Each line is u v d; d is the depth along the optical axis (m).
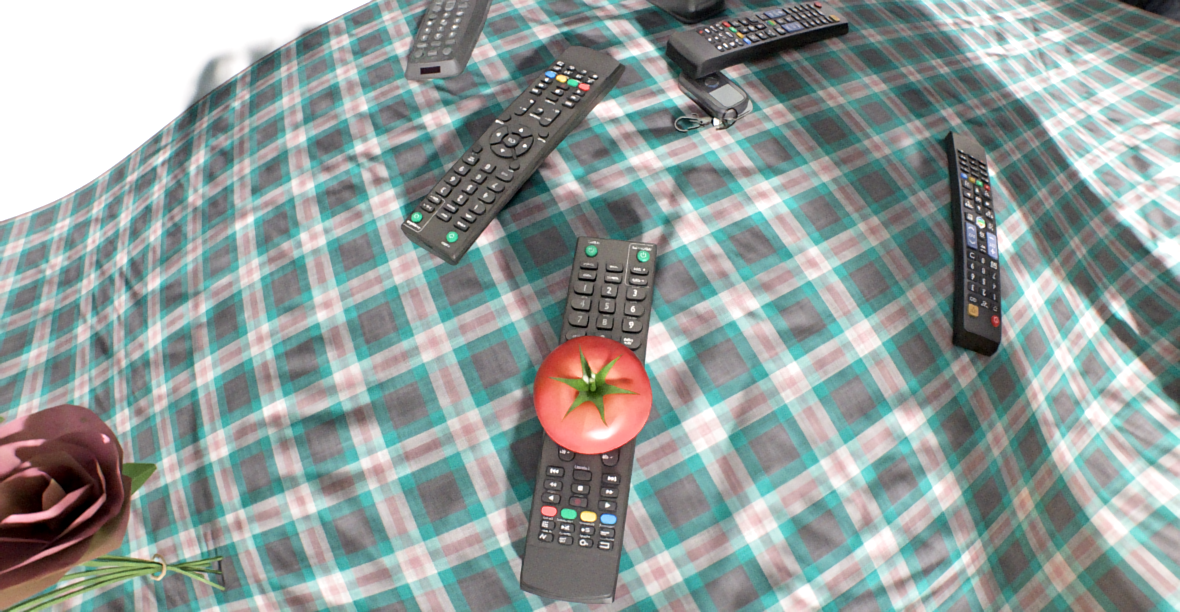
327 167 0.422
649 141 0.415
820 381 0.331
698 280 0.364
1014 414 0.308
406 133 0.432
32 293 0.392
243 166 0.433
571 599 0.269
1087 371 0.313
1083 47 0.511
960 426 0.310
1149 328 0.326
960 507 0.285
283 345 0.355
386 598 0.282
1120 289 0.344
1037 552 0.259
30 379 0.347
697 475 0.311
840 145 0.411
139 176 0.452
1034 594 0.248
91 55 0.371
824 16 0.457
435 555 0.295
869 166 0.402
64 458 0.117
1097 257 0.360
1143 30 0.524
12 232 0.434
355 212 0.400
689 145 0.413
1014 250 0.366
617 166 0.406
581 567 0.274
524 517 0.304
